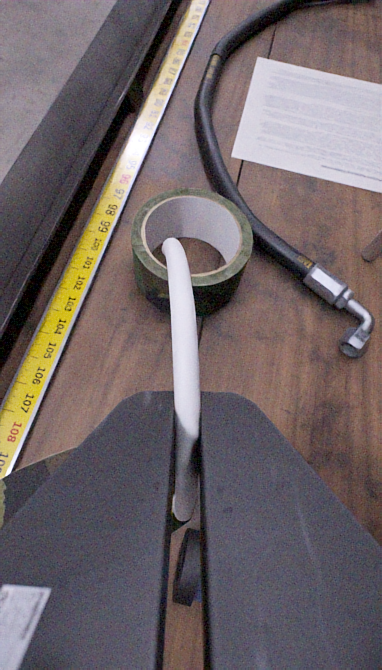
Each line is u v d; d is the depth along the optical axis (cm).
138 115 46.3
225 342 34.6
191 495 10.5
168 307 34.1
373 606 5.1
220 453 7.8
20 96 179.9
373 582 5.4
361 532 6.2
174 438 10.0
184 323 9.6
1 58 190.8
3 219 34.9
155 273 30.0
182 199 34.0
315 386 33.5
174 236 38.9
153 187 42.1
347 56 57.2
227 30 57.4
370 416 32.7
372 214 43.3
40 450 29.1
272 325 35.8
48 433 29.7
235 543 5.9
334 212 42.9
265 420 9.0
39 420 30.1
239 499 6.7
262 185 43.8
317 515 6.5
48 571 5.5
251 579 5.4
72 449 18.7
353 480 30.3
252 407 9.5
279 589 5.3
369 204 44.0
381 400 33.5
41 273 36.0
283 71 54.1
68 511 6.4
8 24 203.5
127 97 45.5
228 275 30.5
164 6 52.3
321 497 6.8
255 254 39.3
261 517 6.4
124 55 50.4
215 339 34.6
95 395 31.4
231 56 54.6
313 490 7.0
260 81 52.5
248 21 54.9
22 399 30.1
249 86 51.9
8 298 31.7
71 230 38.5
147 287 33.3
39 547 5.8
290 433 31.5
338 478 30.2
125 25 51.2
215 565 5.6
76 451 7.9
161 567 5.5
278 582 5.4
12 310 29.7
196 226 37.7
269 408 32.2
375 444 31.7
